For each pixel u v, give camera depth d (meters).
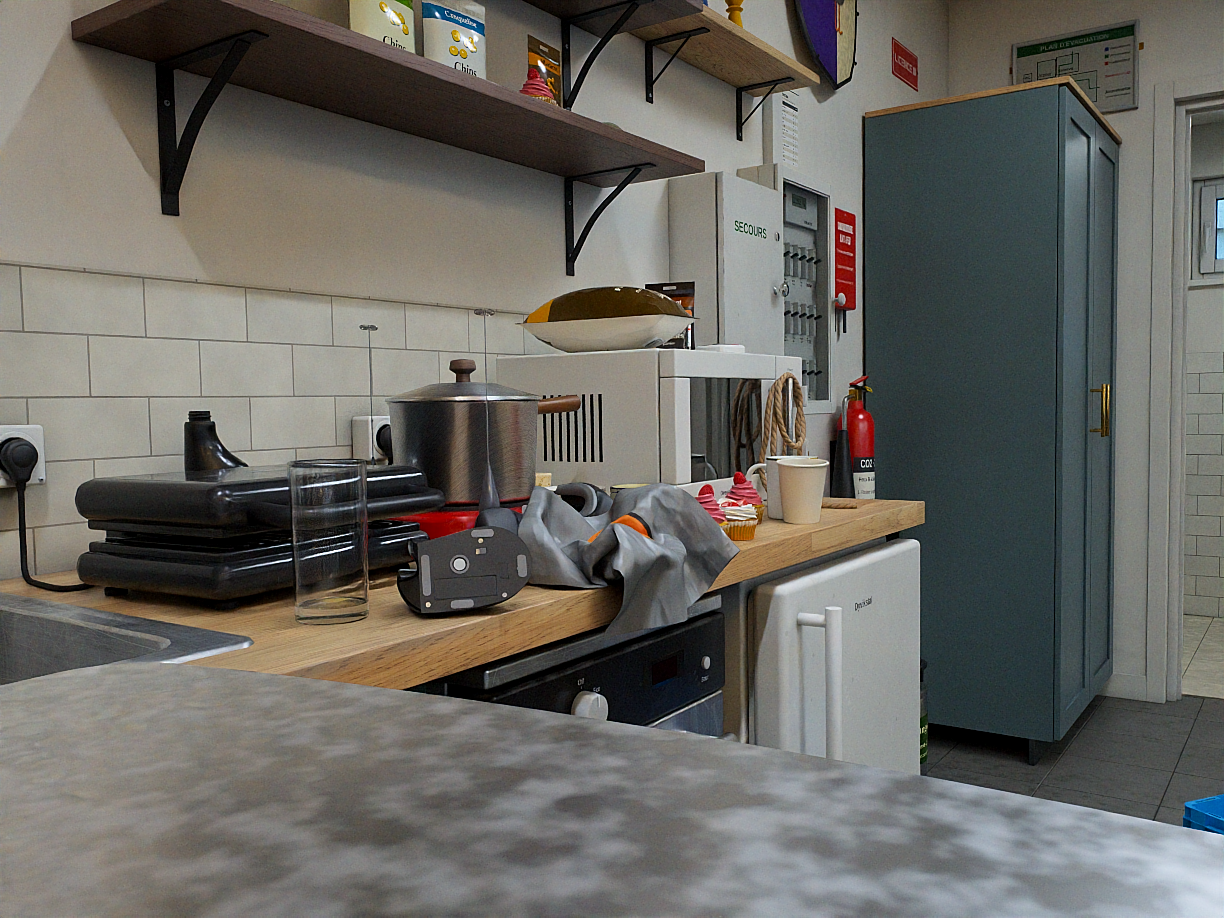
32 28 1.199
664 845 0.292
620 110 2.182
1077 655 3.282
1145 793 2.870
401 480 1.148
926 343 3.206
